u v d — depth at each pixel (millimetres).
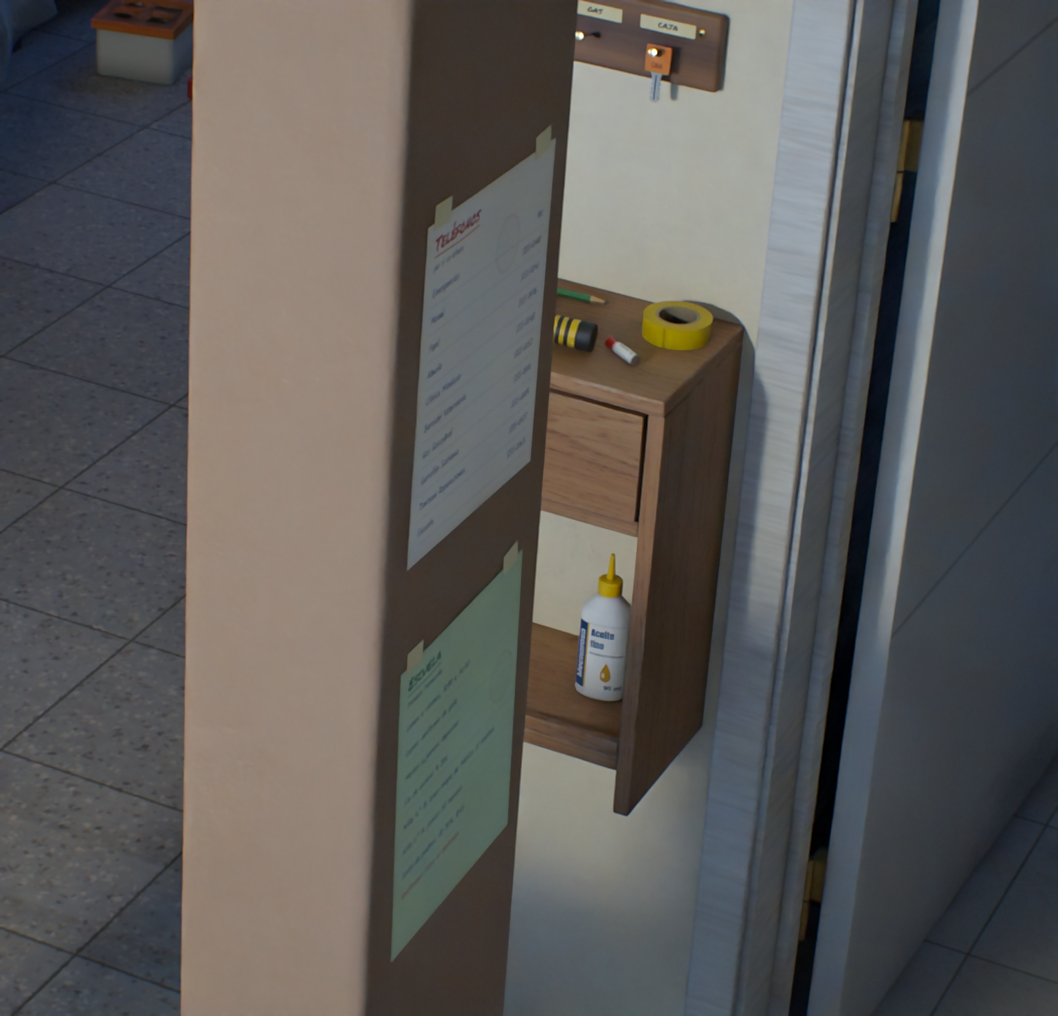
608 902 3204
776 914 3207
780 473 2891
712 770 3064
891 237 3464
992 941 3632
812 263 2787
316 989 1752
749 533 2933
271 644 1662
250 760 1702
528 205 1655
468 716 1770
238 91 1526
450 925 1834
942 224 2918
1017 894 3717
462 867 1825
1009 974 3579
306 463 1602
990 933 3646
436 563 1669
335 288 1549
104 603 4166
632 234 2868
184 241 5193
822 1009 3360
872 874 3317
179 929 3553
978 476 3261
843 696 3797
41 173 5401
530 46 1604
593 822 3170
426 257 1552
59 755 3845
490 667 1781
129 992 3448
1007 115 2994
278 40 1504
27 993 3435
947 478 3155
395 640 1645
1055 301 3348
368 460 1584
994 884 3732
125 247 5157
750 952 3153
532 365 1720
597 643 2947
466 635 1734
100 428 4598
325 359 1570
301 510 1616
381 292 1539
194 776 1725
